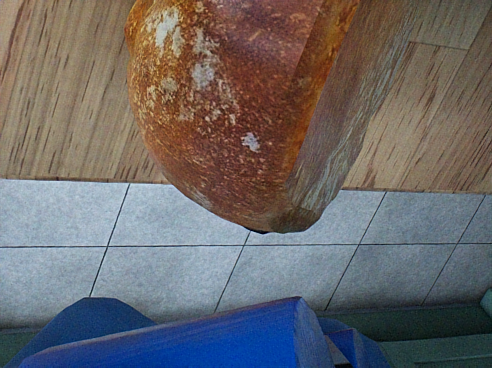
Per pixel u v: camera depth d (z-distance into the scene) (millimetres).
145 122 173
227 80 151
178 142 161
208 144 155
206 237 1637
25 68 223
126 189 1490
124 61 234
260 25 151
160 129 165
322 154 172
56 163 244
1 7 211
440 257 1984
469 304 2139
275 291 1811
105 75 234
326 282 1864
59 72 228
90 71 232
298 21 150
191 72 155
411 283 1995
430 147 306
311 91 150
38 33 219
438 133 303
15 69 222
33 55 222
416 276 1988
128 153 253
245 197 159
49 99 232
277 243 1728
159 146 169
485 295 2145
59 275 1540
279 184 155
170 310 1711
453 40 281
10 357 1504
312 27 149
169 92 160
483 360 1868
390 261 1915
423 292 2036
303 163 158
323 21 150
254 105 149
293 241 1744
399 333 1937
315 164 169
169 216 1567
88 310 105
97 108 239
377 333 1911
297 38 148
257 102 149
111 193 1482
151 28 171
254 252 1715
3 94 225
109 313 104
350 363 66
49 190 1425
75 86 233
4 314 1539
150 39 170
